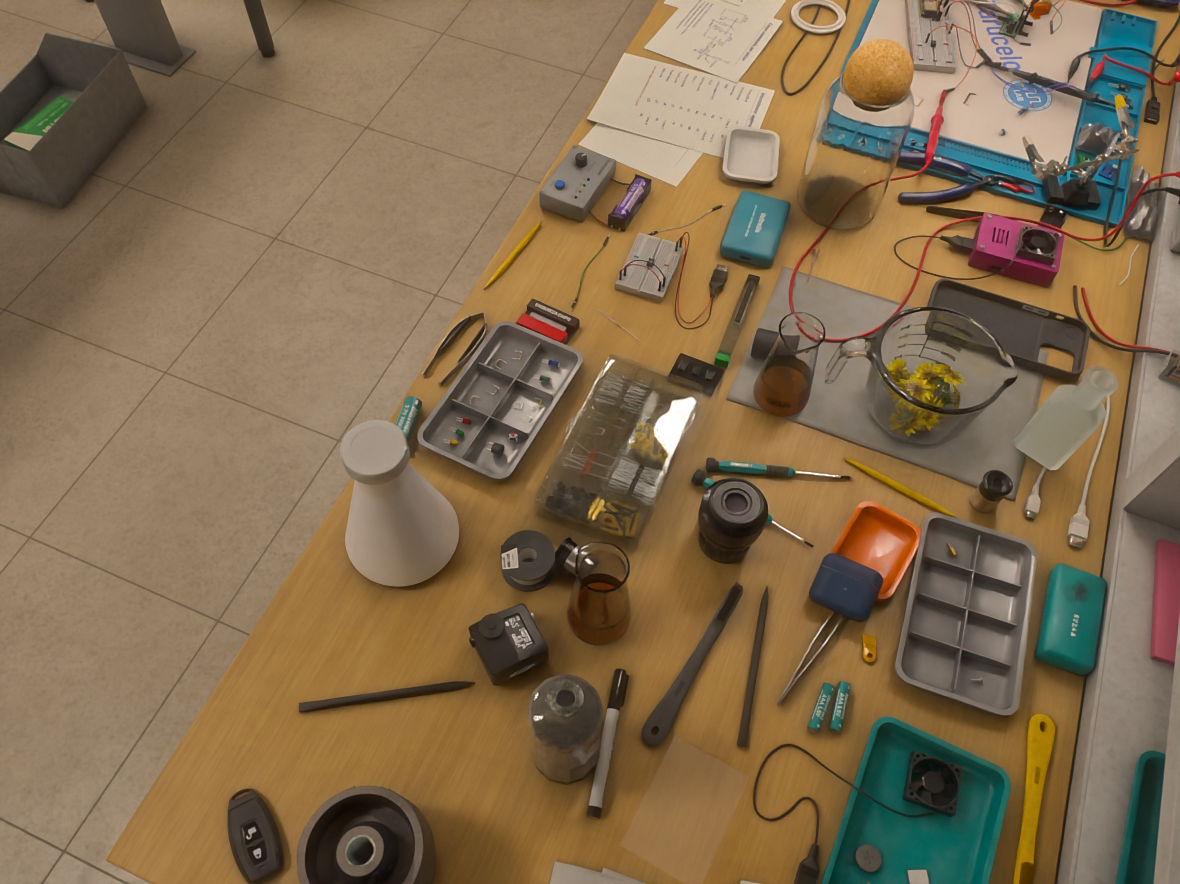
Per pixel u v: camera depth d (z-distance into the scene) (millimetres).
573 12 2547
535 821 766
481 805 771
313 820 692
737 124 1208
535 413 970
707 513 840
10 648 1599
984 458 953
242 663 829
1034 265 1059
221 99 2334
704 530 852
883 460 951
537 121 2317
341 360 1927
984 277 1070
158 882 737
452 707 812
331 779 779
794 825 768
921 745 798
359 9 2534
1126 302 1067
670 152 1179
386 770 784
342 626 848
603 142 1186
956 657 839
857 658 843
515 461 923
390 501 786
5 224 2102
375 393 1887
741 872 749
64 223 2107
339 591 866
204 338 1949
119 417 1844
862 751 800
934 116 1193
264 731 799
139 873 740
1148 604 852
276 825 755
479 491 923
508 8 2550
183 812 764
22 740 1521
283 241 2094
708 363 1003
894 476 942
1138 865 736
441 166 2228
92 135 2157
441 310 2001
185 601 1649
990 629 858
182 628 1624
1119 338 1040
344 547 889
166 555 1694
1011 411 984
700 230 1112
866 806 775
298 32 2477
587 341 1022
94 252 2065
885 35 1299
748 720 807
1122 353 1029
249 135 2269
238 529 1724
